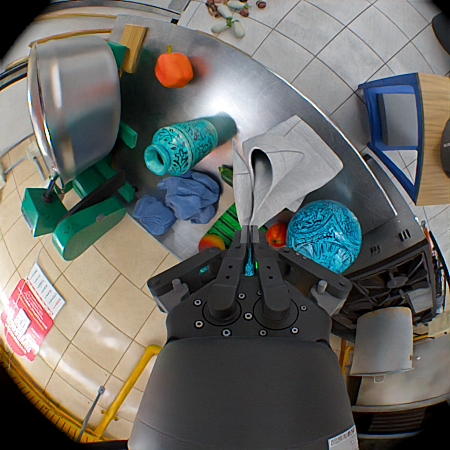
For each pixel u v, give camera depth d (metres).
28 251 0.281
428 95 0.168
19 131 0.266
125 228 0.636
